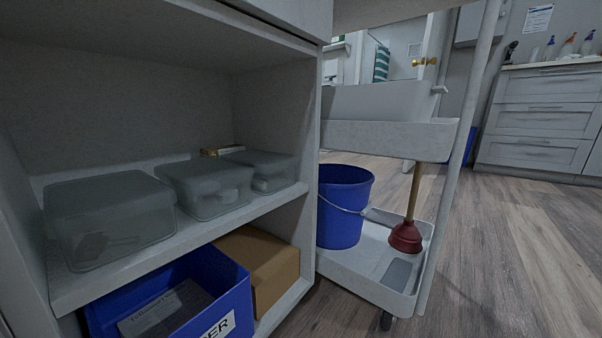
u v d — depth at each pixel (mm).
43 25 238
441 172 1902
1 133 233
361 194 630
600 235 934
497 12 301
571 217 1094
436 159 356
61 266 212
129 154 413
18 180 233
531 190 1470
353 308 585
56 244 247
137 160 425
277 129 479
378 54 4157
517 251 826
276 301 473
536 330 527
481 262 765
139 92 407
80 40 288
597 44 1604
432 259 432
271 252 503
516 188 1508
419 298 471
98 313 405
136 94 404
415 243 670
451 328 531
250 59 391
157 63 422
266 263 466
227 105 562
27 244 172
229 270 412
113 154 394
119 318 431
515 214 1124
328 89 470
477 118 2137
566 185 1572
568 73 1444
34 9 201
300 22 296
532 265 750
